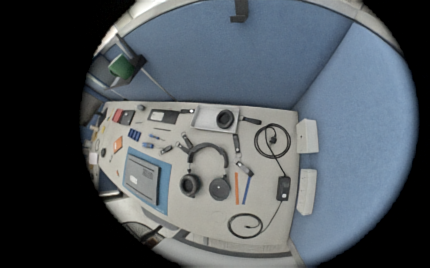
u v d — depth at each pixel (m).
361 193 0.092
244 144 0.412
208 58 0.293
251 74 0.358
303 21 0.149
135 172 0.315
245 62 0.306
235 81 0.405
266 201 0.317
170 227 0.391
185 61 0.300
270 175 0.361
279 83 0.386
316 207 0.193
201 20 0.165
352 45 0.128
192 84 0.438
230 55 0.281
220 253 0.212
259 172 0.366
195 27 0.182
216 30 0.197
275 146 0.407
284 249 0.563
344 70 0.173
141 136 0.419
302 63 0.273
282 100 0.504
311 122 0.305
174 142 0.412
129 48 0.182
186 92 0.509
